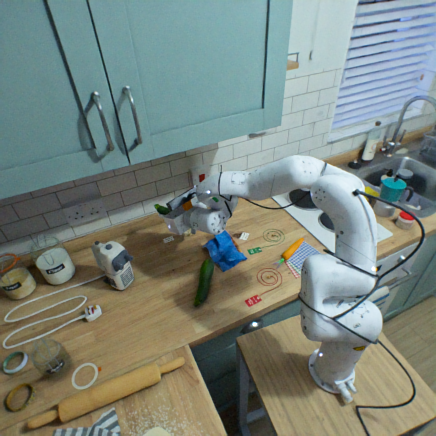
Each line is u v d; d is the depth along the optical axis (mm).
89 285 1143
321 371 826
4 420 806
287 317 1201
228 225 1364
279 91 901
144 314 1034
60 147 734
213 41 746
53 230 1204
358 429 760
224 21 731
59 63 638
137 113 759
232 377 1313
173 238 1317
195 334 967
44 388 864
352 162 1703
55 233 1216
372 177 1719
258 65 833
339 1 1172
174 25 690
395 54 1535
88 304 1077
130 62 687
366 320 654
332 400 813
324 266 650
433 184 1639
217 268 1174
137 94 733
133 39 671
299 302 1169
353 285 643
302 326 701
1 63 597
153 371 832
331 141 1584
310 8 1138
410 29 1514
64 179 774
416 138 1893
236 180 821
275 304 1047
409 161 1725
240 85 844
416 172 1706
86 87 677
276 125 968
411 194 1260
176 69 746
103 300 1087
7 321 1035
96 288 1130
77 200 1173
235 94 853
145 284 1132
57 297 1107
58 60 634
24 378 888
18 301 1103
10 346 962
